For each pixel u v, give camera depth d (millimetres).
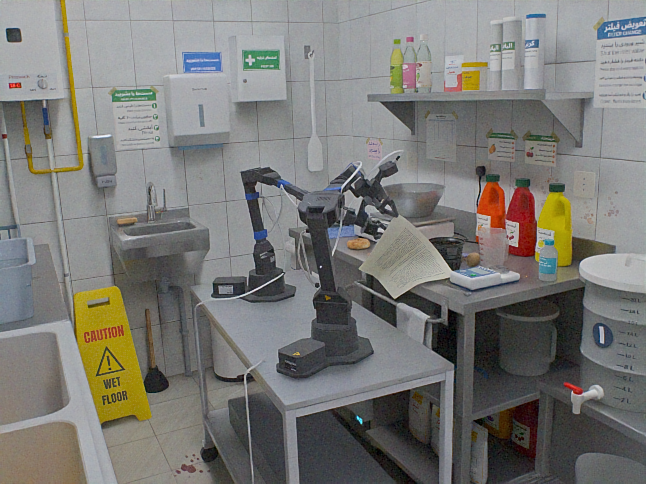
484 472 2011
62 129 2834
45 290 1832
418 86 2547
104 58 2854
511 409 2270
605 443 1703
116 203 3008
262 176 2064
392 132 3017
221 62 3097
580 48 1961
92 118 2883
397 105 2791
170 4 2938
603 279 1594
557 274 1937
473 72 2234
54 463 1082
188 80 2923
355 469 1877
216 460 2515
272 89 3128
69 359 1327
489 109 2383
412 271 1977
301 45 3273
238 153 3236
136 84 2941
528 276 1928
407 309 1865
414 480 2112
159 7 2918
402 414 2470
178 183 3126
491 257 2164
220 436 2280
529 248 2141
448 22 2526
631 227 1885
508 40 2048
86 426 1046
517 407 2190
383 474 1846
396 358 1637
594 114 1950
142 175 3038
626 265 1706
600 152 1953
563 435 1845
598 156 1959
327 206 1486
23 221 2835
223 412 2457
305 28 3265
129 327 2851
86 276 3011
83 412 1094
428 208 2407
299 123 3356
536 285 1837
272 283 2155
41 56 2569
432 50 2647
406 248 1981
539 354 2214
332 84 3398
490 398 1912
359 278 2266
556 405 1855
